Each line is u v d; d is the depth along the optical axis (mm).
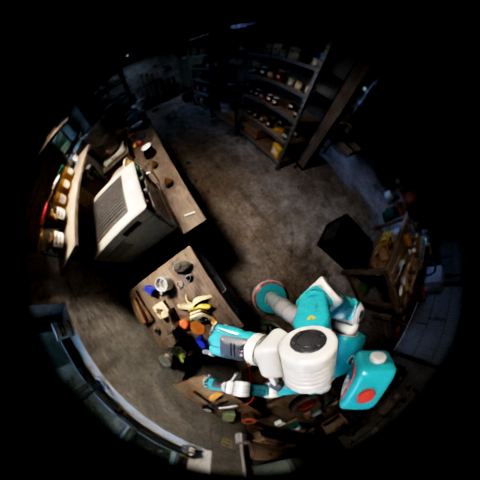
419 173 1821
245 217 1614
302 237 1645
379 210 1937
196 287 617
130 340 390
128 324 446
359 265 1286
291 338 111
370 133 1561
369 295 1631
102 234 366
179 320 581
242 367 863
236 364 864
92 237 360
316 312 152
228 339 151
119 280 559
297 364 78
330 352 76
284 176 1766
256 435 280
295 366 79
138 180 423
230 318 609
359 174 2023
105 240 369
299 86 561
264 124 1322
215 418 343
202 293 615
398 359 1136
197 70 1445
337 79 332
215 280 804
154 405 202
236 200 1637
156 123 1808
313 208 1729
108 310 371
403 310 1191
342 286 1603
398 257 873
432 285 931
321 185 1816
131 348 362
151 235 585
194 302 566
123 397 126
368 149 2378
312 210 1722
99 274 418
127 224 397
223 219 1586
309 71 462
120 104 454
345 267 1569
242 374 1031
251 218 1619
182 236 740
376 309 1610
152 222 511
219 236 1552
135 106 567
